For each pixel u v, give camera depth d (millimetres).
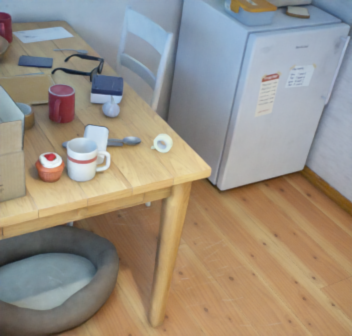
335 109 2759
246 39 2357
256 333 2103
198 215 2636
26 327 1891
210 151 2763
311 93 2675
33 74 1987
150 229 2509
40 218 1494
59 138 1676
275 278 2355
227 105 2559
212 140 2727
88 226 2473
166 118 3108
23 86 1895
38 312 1925
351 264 2492
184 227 2550
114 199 1514
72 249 2239
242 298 2237
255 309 2199
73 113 1757
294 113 2695
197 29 2652
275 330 2127
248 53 2354
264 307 2214
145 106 1912
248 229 2598
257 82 2444
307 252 2519
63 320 1938
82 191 1478
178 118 2976
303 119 2757
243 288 2283
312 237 2611
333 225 2707
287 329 2139
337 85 2719
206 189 2817
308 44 2473
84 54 2195
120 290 2189
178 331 2063
